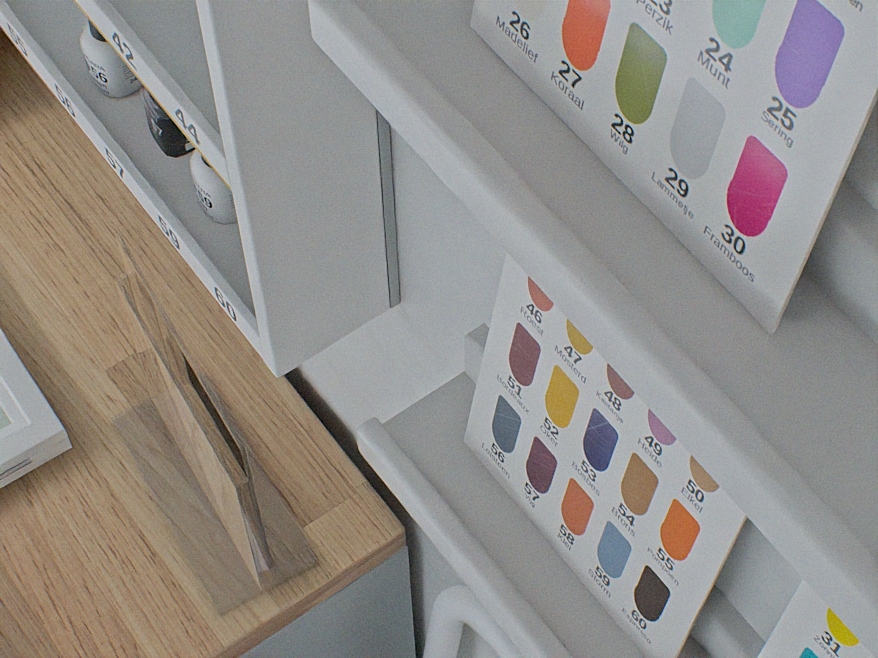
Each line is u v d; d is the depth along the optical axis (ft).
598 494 2.493
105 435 3.849
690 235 1.764
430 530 2.703
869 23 1.429
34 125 4.293
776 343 1.722
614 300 1.704
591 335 1.752
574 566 2.652
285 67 2.387
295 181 2.599
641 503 2.404
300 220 2.683
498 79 1.897
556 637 2.579
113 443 3.839
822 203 1.576
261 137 2.469
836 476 1.647
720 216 1.709
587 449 2.463
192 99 2.631
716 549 2.294
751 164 1.635
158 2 2.731
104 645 3.599
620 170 1.815
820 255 1.721
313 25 1.950
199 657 3.582
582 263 1.727
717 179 1.688
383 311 3.051
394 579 3.891
